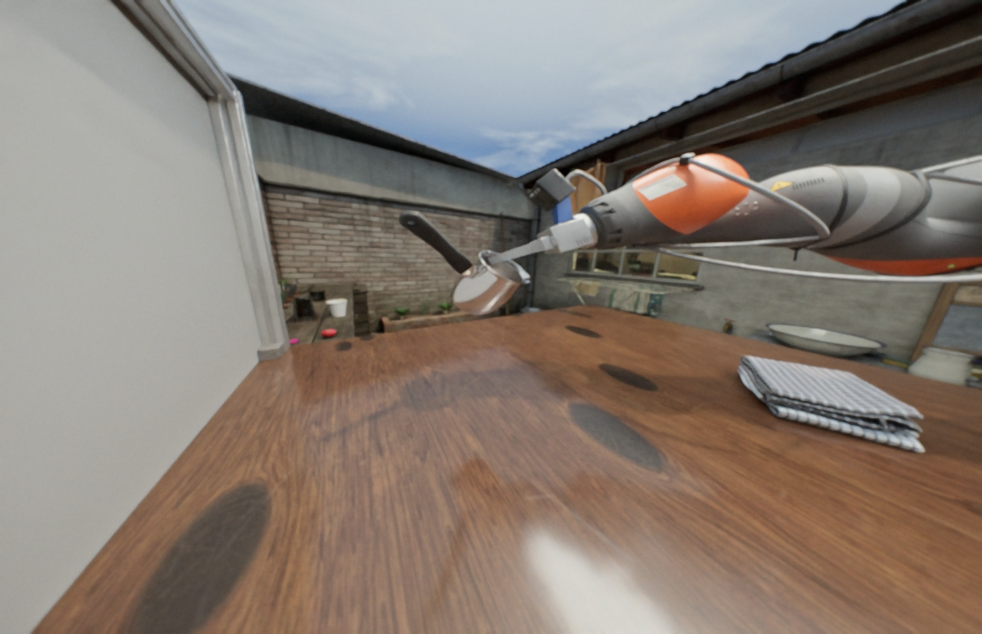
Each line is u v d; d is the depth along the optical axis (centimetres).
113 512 20.1
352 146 313.2
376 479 25.5
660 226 30.5
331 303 106.0
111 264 22.2
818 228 25.5
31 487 15.5
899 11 94.1
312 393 40.5
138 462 22.7
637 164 227.4
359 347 60.6
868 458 30.3
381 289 264.7
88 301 20.0
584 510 23.0
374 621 15.7
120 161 24.3
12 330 15.4
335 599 16.6
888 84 121.1
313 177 299.4
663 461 28.9
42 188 17.7
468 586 17.5
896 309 122.0
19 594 14.5
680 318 204.2
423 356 56.5
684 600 17.1
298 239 215.9
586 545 20.2
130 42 27.1
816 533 21.6
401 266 270.7
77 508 17.7
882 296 124.9
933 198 30.4
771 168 153.2
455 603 16.6
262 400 38.2
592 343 68.7
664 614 16.4
